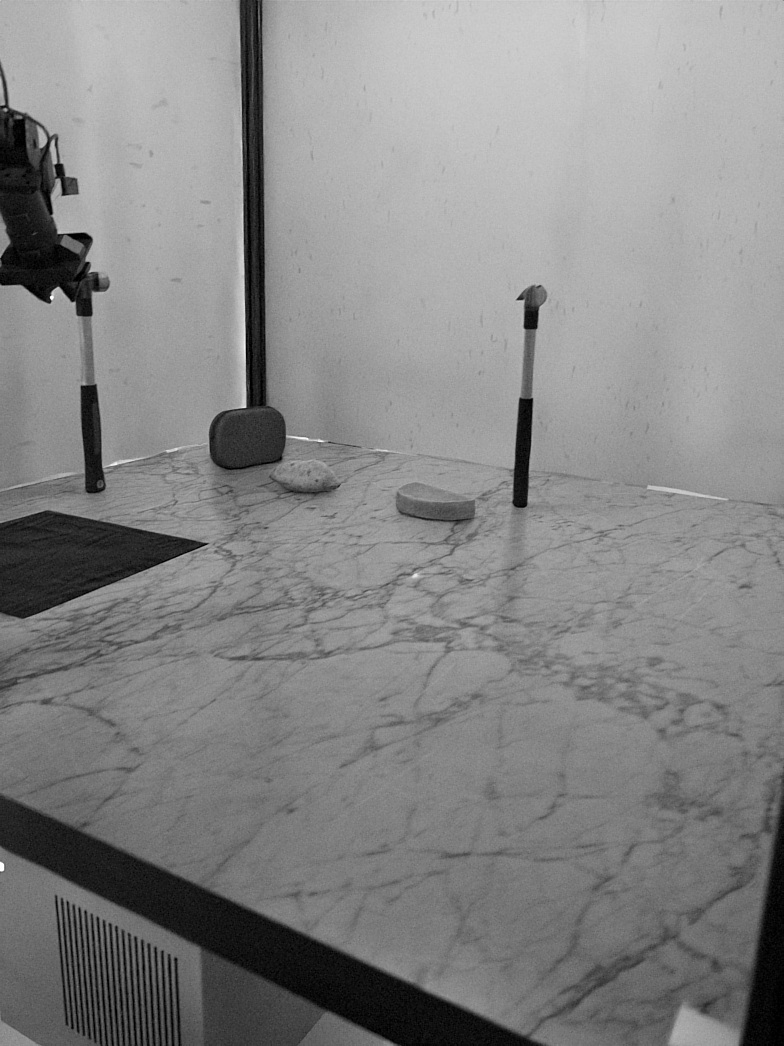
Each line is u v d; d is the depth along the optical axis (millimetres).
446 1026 455
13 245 1193
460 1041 466
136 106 1494
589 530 1257
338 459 1659
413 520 1282
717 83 1339
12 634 866
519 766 662
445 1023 455
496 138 1515
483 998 453
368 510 1327
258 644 859
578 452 1572
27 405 1411
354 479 1512
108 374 1545
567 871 549
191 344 1705
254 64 1669
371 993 477
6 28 1279
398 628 905
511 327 1565
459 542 1187
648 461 1515
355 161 1655
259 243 1768
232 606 950
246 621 912
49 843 614
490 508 1356
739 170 1347
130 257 1535
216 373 1769
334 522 1262
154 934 1004
